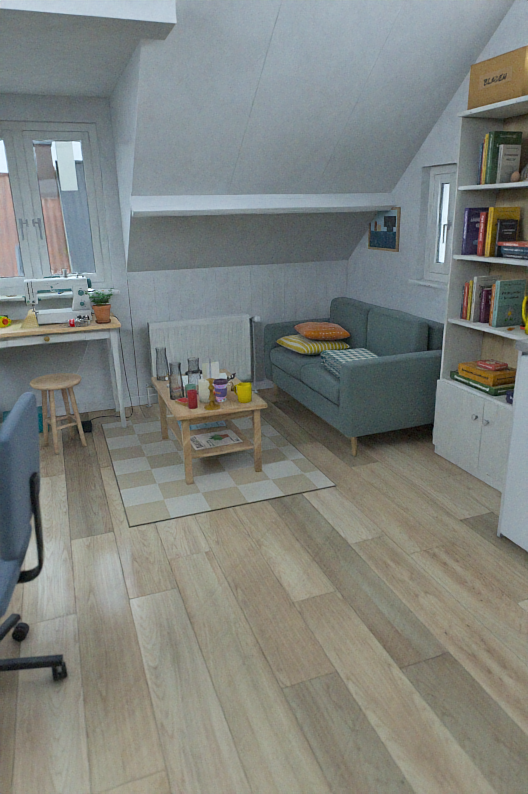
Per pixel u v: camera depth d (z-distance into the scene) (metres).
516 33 2.814
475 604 2.126
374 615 2.081
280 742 1.592
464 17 2.815
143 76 2.692
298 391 3.977
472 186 2.870
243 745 1.586
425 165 3.606
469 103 2.791
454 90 3.247
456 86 3.223
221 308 4.454
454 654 1.891
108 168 3.890
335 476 3.173
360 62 2.914
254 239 4.121
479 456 3.040
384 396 3.319
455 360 3.286
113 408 4.370
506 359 3.149
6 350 3.995
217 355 4.440
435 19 2.786
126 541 2.590
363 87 3.069
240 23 2.563
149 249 3.932
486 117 2.898
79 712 1.704
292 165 3.499
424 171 3.651
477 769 1.503
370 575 2.308
